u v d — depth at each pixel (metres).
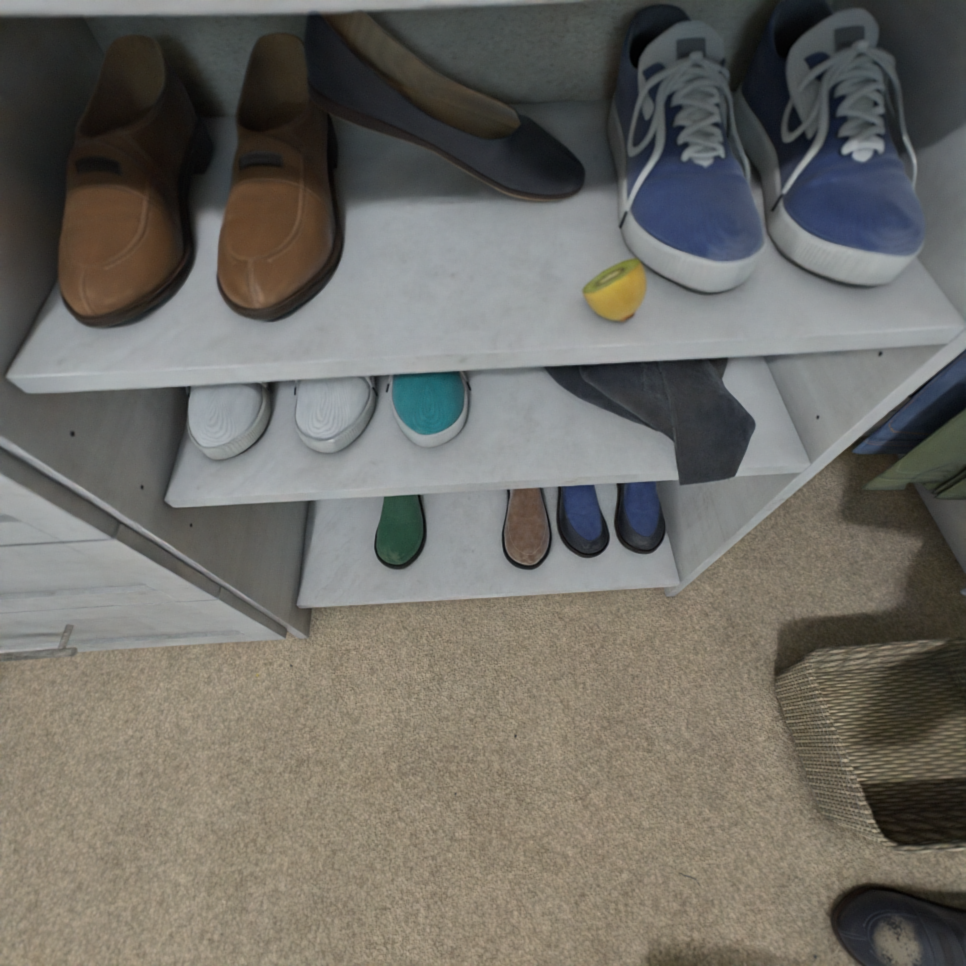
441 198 0.463
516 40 0.500
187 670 0.947
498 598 1.003
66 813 0.842
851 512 1.079
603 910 0.764
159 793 0.851
